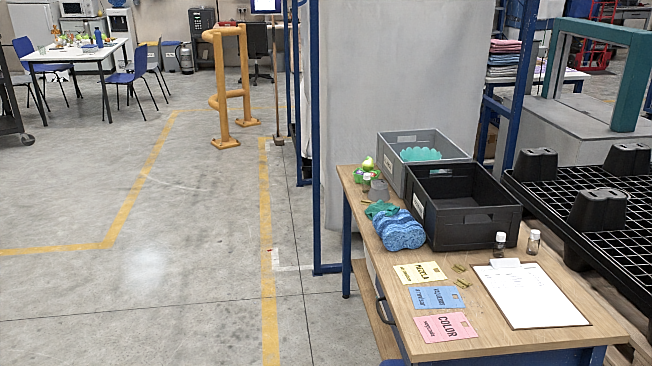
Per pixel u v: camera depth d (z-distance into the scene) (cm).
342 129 278.7
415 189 189.1
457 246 171.1
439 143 238.8
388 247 171.4
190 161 455.7
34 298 273.0
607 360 167.5
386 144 223.6
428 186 204.9
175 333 246.5
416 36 256.6
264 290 277.8
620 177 223.9
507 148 274.8
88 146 492.8
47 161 456.5
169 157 465.1
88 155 470.2
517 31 835.1
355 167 242.5
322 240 326.9
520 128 330.5
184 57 784.6
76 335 246.0
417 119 277.9
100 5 791.9
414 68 264.0
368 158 223.7
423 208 179.3
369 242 178.2
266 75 760.3
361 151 285.1
